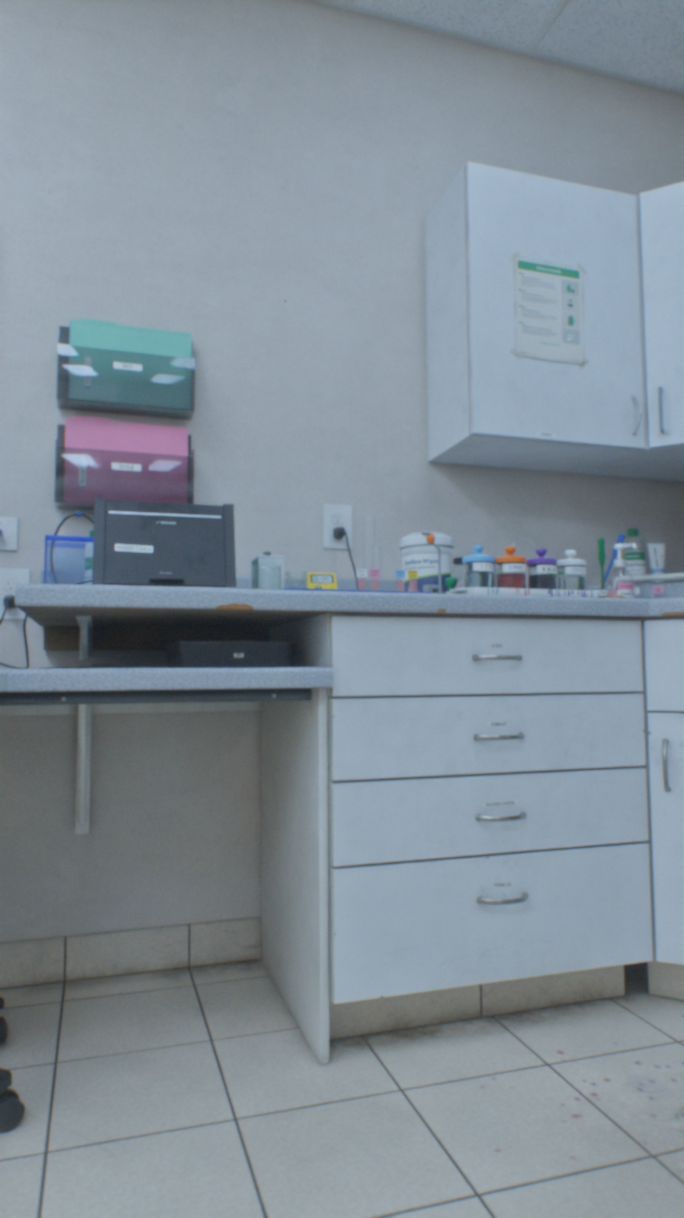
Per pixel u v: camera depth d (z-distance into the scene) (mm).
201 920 2041
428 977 1573
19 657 1960
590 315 2188
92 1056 1553
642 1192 1138
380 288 2329
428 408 2332
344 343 2282
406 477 2308
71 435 1999
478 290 2088
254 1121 1324
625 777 1743
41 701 1461
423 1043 1597
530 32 2450
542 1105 1367
